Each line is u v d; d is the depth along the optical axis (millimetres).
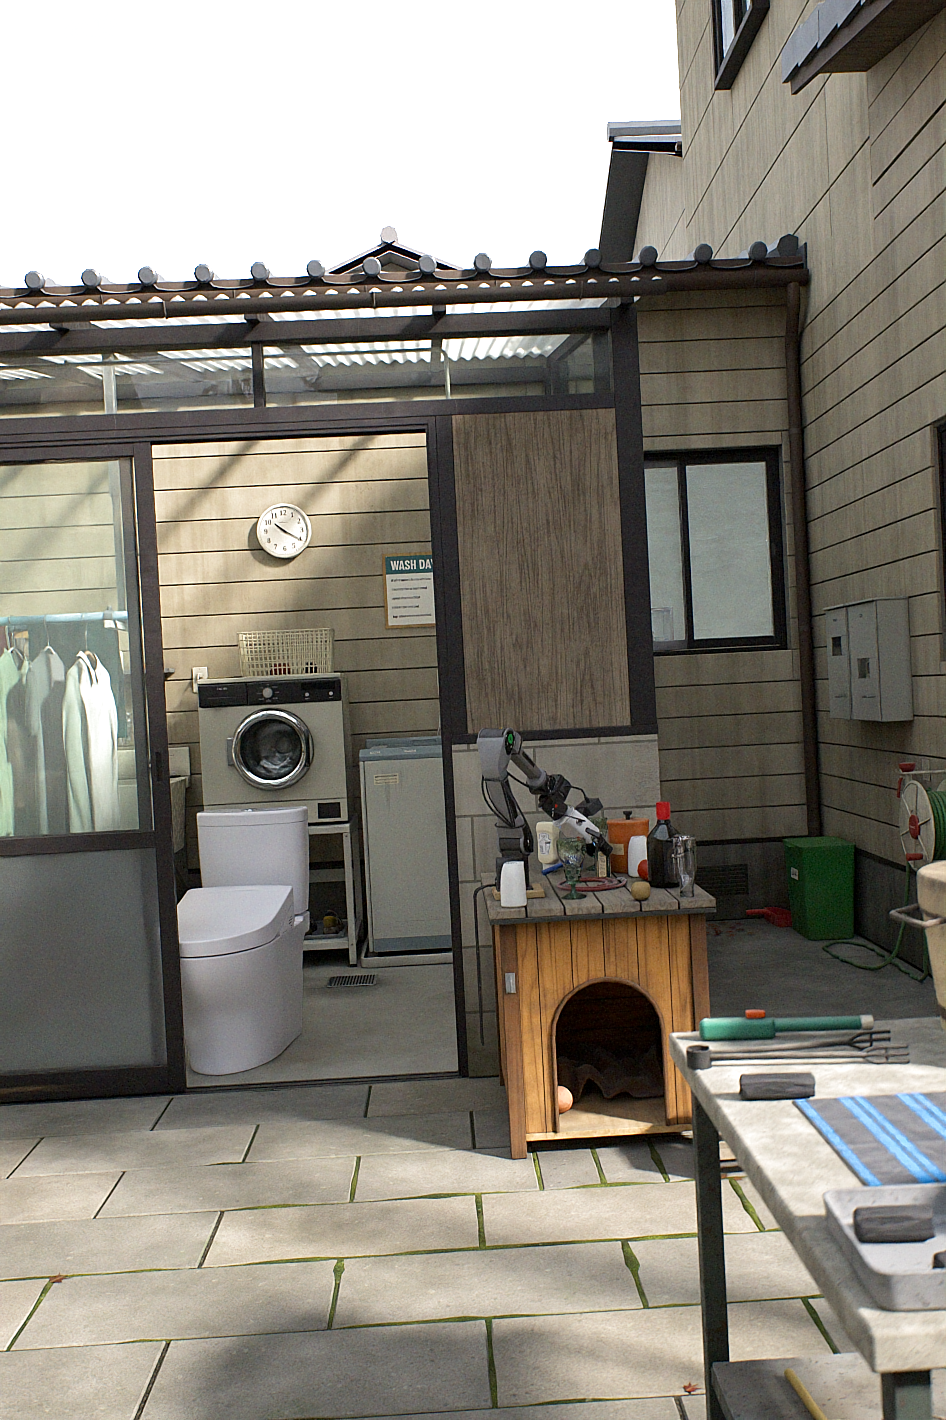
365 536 6171
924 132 4556
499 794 3315
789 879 5901
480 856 3909
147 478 3872
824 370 5827
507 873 3206
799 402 6168
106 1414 2153
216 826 4506
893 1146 1346
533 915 3177
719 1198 1786
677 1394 2133
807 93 5864
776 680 6246
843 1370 1746
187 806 6176
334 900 6192
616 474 3907
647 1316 2392
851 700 5295
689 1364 2217
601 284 3706
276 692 5636
